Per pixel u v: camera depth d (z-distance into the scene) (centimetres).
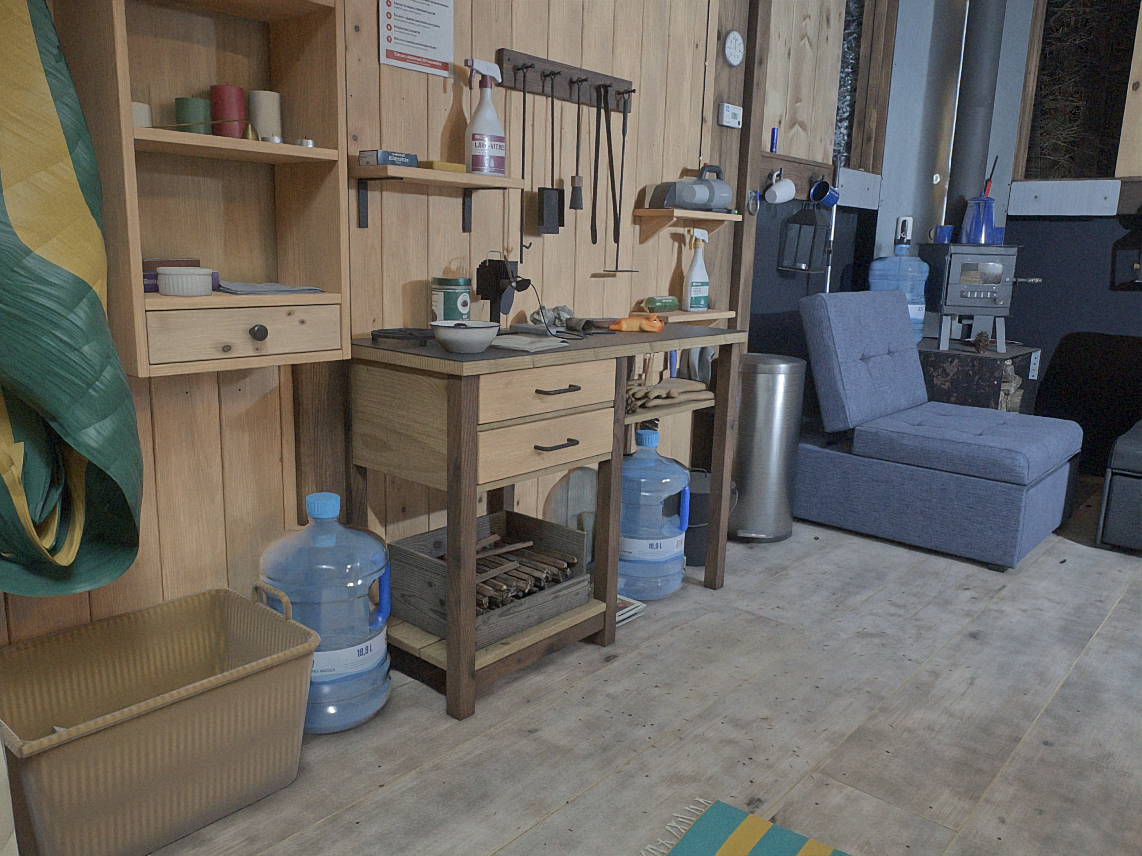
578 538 223.9
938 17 417.7
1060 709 204.6
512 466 190.8
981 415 345.4
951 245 385.9
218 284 168.4
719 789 170.2
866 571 289.1
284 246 185.3
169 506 178.6
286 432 196.3
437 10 208.4
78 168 136.6
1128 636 245.5
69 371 133.9
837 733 191.2
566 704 199.7
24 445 142.1
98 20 139.2
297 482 199.8
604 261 271.4
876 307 351.1
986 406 375.5
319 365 196.5
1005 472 286.3
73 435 134.7
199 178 172.2
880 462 312.8
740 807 164.9
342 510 207.3
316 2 161.1
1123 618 257.7
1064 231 419.7
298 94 175.0
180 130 162.1
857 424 322.9
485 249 232.9
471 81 210.9
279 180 183.2
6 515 141.1
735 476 311.5
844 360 322.0
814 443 336.8
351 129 196.8
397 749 180.1
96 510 154.5
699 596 263.9
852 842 156.1
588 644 230.0
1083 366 422.2
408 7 202.2
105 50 139.1
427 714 193.7
